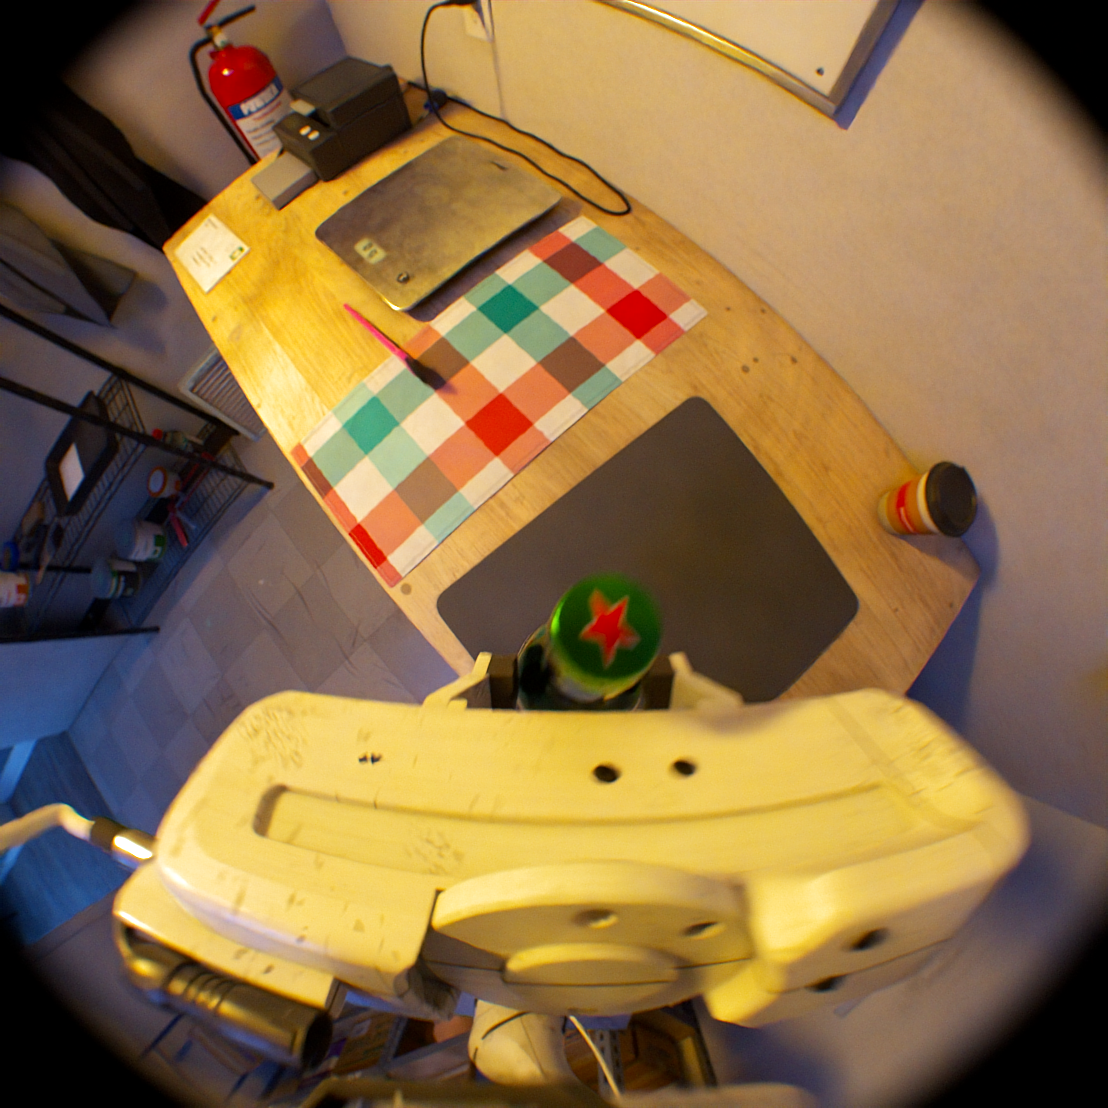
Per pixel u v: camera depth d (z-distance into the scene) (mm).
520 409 509
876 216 303
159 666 1360
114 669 1357
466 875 65
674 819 77
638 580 483
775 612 477
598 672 84
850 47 179
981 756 740
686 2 228
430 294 523
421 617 486
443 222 514
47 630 1113
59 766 1293
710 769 88
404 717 107
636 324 522
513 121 567
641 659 85
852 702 104
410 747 96
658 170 474
